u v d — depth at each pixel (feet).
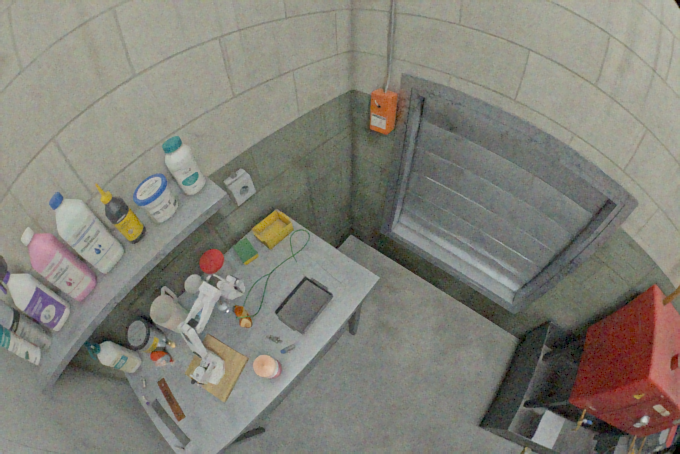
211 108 2.058
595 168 1.777
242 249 3.136
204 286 1.969
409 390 4.308
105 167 1.461
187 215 1.786
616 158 1.484
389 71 2.921
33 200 0.933
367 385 4.448
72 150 1.133
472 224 4.131
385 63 2.919
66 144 1.064
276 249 3.241
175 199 1.827
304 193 4.076
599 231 2.092
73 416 0.957
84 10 0.591
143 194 1.577
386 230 5.526
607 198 1.968
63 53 0.670
